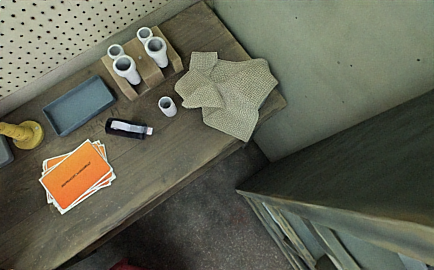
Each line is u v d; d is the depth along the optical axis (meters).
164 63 0.710
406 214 0.135
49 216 0.682
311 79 0.663
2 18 0.512
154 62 0.711
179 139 0.732
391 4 0.368
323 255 0.579
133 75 0.669
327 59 0.561
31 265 0.653
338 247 0.308
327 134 0.763
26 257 0.658
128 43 0.726
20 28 0.551
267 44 0.754
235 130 0.735
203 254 1.498
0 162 0.717
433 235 0.113
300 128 0.909
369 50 0.450
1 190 0.700
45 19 0.567
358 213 0.174
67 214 0.683
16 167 0.716
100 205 0.689
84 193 0.691
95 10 0.625
